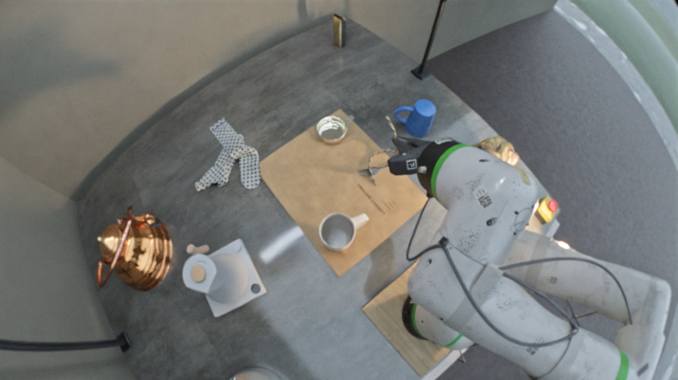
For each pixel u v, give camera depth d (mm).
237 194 788
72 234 748
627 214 1622
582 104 2088
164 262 696
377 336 650
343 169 805
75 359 423
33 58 316
